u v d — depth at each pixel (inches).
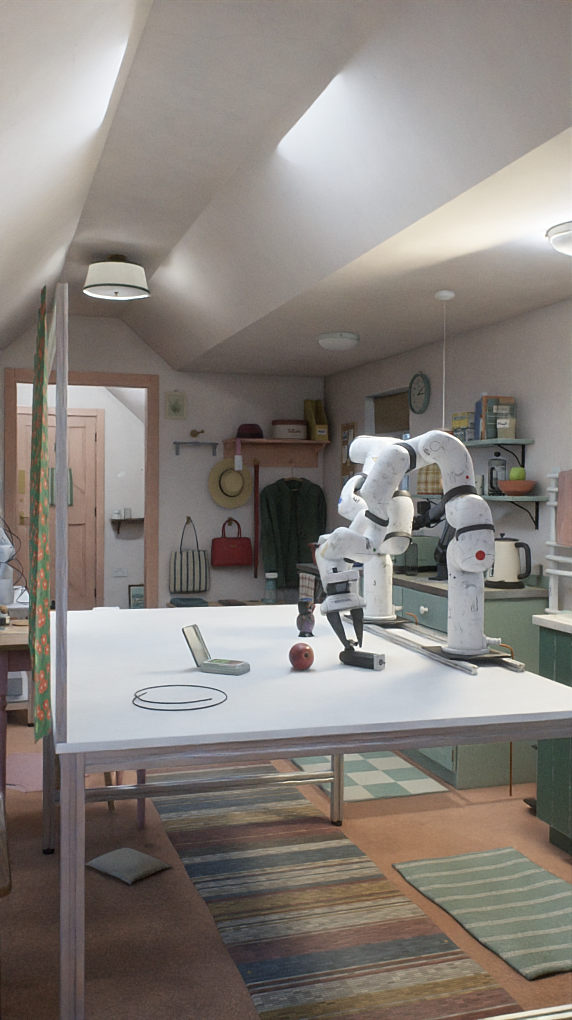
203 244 170.65
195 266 183.09
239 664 89.51
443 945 106.48
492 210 110.27
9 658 135.10
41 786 161.38
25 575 360.33
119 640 108.73
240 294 178.42
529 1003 94.89
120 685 84.14
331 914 113.98
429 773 171.34
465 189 103.05
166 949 105.37
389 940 107.56
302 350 223.75
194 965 101.89
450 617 97.02
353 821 146.33
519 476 168.18
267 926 110.71
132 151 130.42
